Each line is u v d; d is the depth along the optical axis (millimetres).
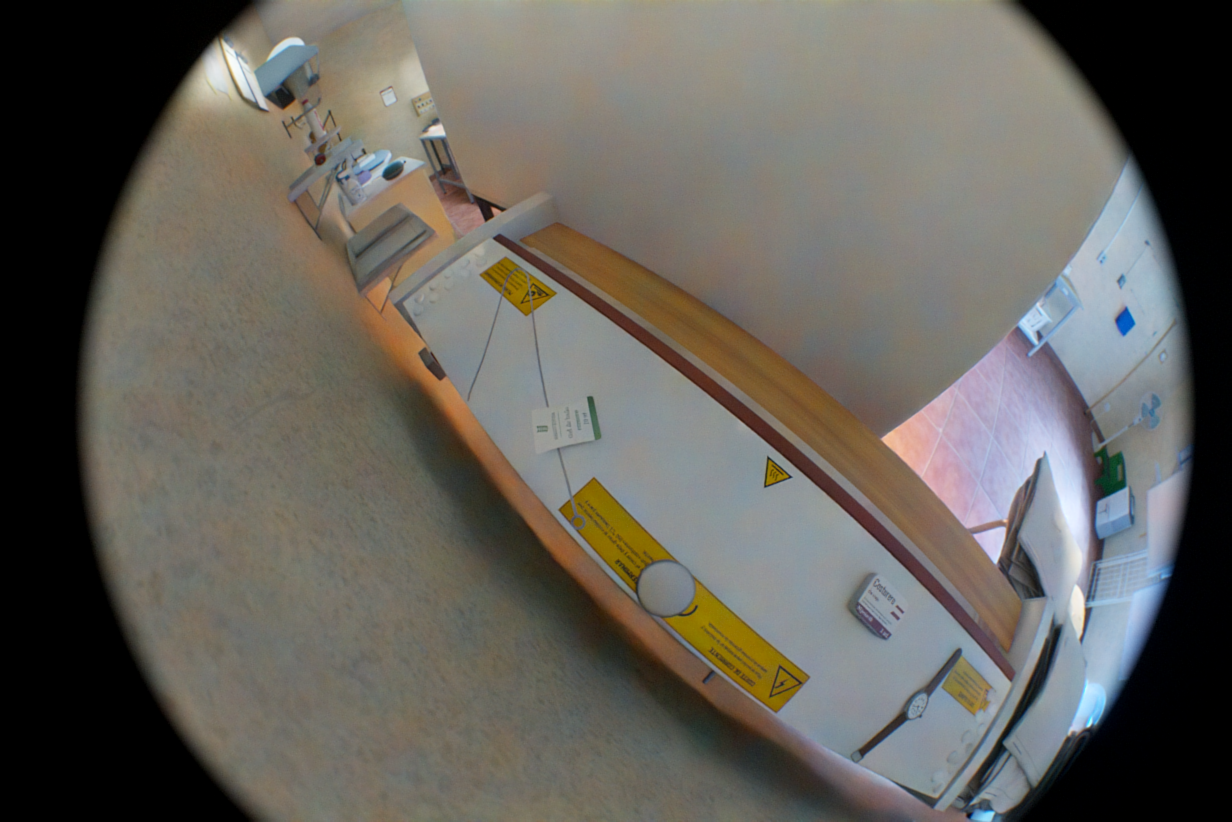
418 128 2386
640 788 125
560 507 321
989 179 111
